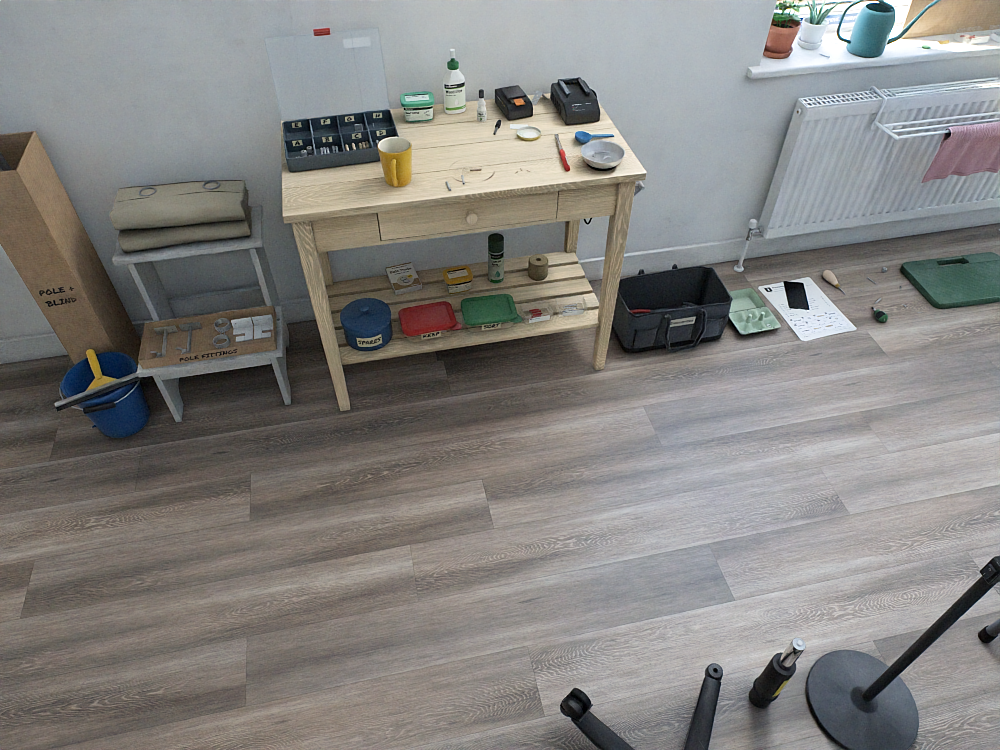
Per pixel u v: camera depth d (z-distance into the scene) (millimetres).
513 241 2482
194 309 2300
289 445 2139
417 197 1723
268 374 2340
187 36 1804
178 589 1821
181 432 2174
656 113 2244
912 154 2460
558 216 1881
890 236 2842
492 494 2019
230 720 1605
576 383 2312
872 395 2276
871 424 2194
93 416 2064
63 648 1717
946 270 2671
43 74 1795
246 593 1814
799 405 2247
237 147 2035
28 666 1688
